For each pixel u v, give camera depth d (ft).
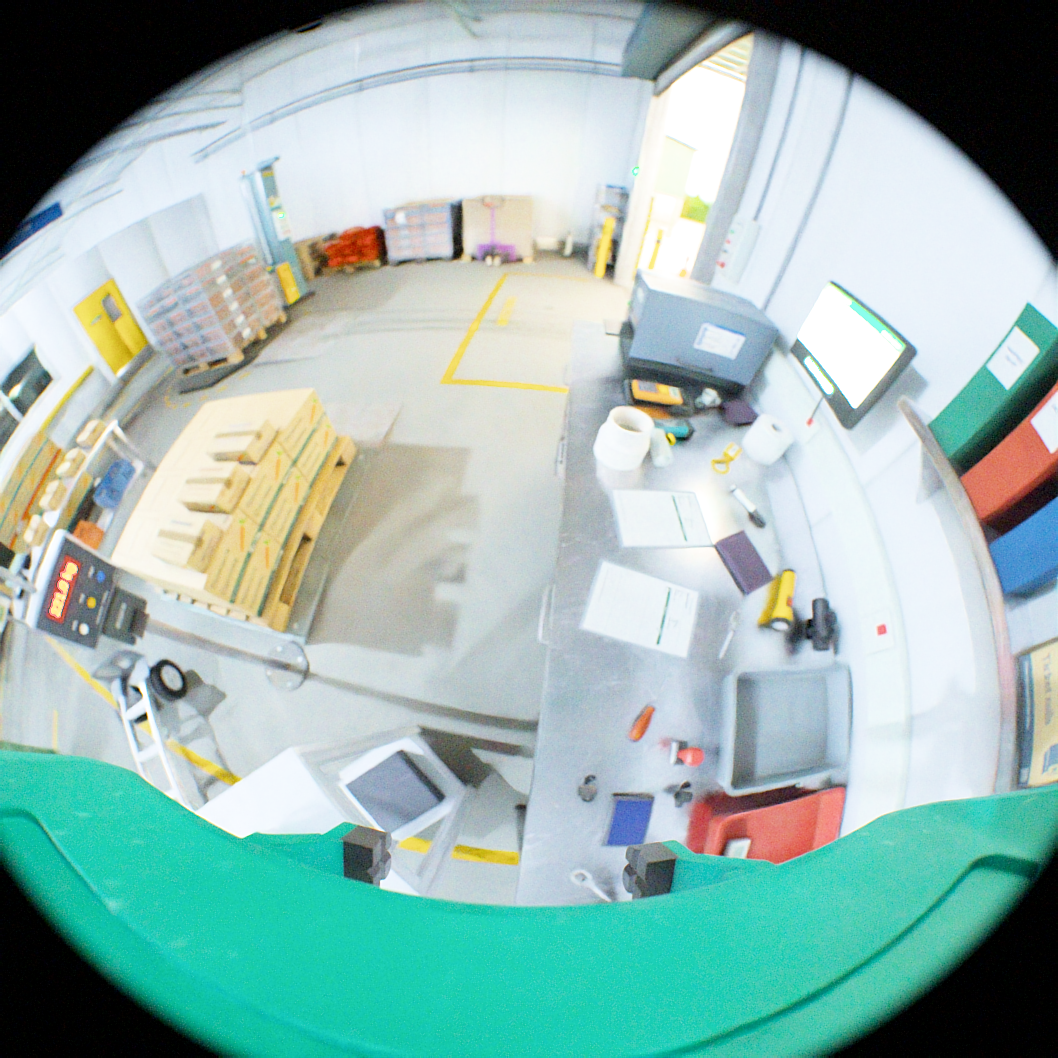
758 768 1.648
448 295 10.185
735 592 2.208
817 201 1.212
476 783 4.043
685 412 2.958
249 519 3.819
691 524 2.419
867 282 1.255
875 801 1.041
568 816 1.562
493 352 8.188
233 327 7.107
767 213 2.083
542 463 6.448
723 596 2.192
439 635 4.959
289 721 4.175
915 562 1.380
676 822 1.528
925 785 0.786
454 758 4.188
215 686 4.226
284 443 4.254
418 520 5.789
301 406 4.415
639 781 1.659
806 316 2.222
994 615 0.477
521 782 4.080
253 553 4.000
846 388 1.601
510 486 6.174
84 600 1.246
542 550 5.642
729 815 1.384
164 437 6.895
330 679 4.541
